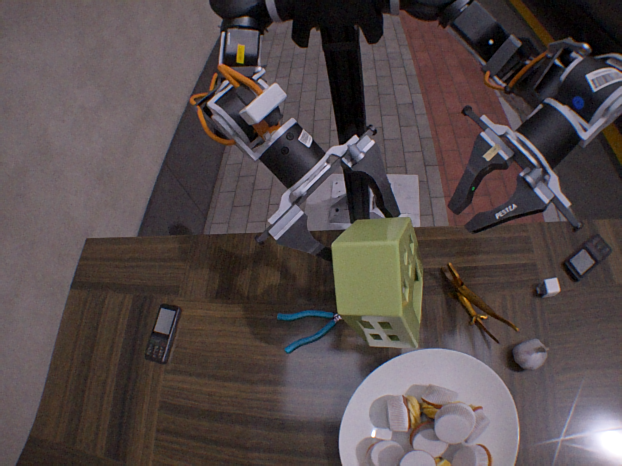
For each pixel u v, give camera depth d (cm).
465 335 54.6
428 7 42.9
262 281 67.0
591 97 24.5
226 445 51.8
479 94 192.0
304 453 49.4
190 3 156.0
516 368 49.5
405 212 104.9
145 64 124.3
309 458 48.8
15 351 65.7
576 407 43.5
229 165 195.4
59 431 56.1
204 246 73.7
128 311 68.7
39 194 77.2
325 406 53.1
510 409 43.3
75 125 90.0
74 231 90.9
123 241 79.0
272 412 53.9
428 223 154.0
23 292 70.3
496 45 43.1
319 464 48.1
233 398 56.1
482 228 33.9
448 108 189.4
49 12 74.8
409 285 34.3
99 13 93.7
